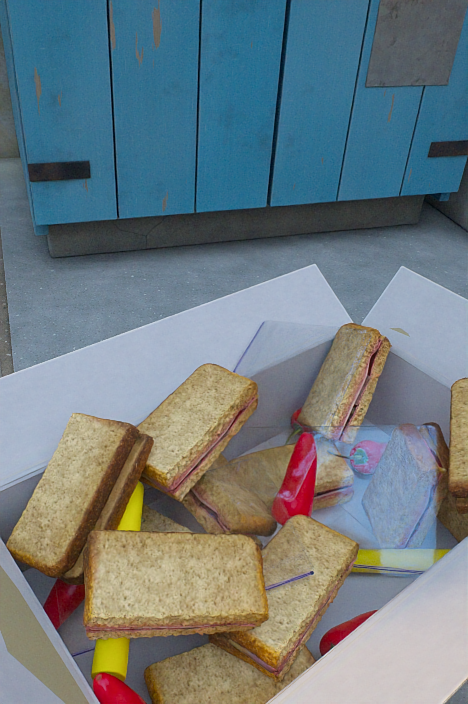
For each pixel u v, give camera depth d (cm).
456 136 101.4
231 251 104.1
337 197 101.3
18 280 92.8
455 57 93.4
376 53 89.1
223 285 95.1
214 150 90.1
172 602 39.4
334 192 100.4
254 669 44.4
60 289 91.5
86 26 76.0
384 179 101.9
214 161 91.1
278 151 93.3
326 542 48.3
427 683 34.2
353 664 37.3
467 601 39.7
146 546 41.5
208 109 86.4
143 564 40.6
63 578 44.8
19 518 50.5
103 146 84.9
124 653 40.5
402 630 38.9
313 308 67.3
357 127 95.0
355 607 53.2
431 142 100.5
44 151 82.9
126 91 81.7
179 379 57.5
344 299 93.9
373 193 102.8
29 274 94.4
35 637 36.9
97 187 87.9
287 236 109.8
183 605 39.4
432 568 44.1
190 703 42.3
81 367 54.4
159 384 56.5
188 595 39.9
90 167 86.0
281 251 105.1
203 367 55.4
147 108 83.8
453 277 101.3
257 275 98.2
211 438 50.9
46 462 49.8
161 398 56.0
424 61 92.1
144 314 87.5
